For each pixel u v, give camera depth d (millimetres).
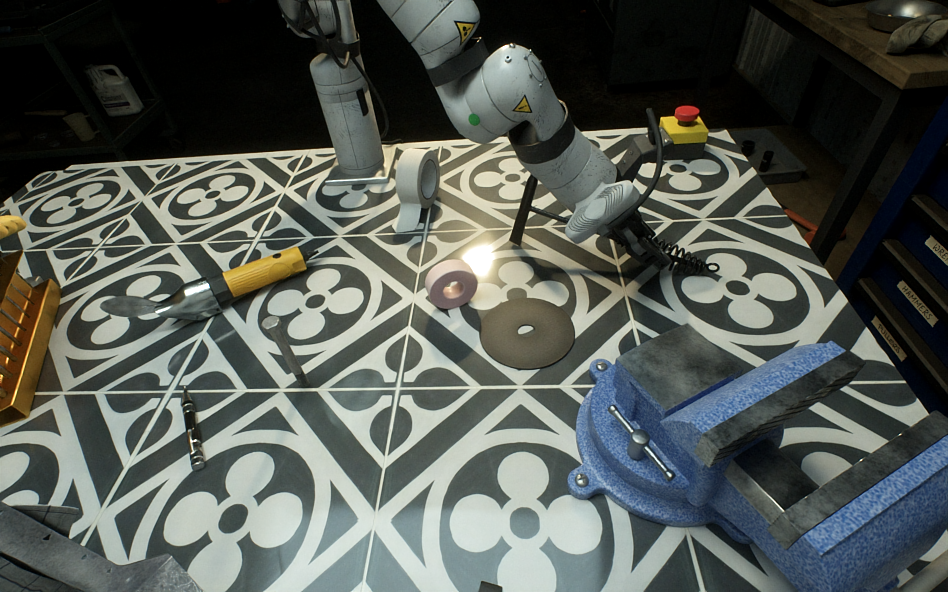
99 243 888
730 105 2821
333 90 837
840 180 1829
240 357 657
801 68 2253
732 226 755
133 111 2757
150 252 852
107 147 2500
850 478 295
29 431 602
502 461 517
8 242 919
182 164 1083
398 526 479
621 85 3065
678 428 350
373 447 543
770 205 783
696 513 446
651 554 440
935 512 297
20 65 4815
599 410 487
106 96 2691
